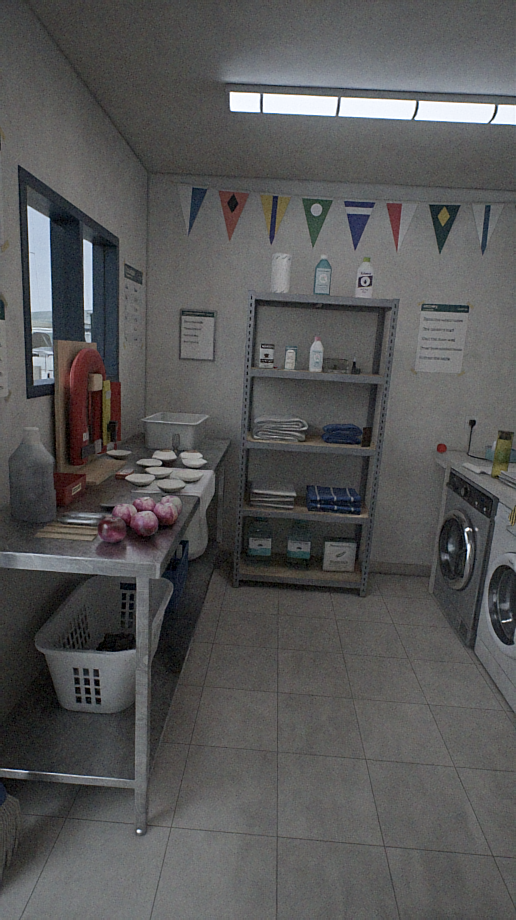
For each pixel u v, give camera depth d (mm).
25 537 1396
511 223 2948
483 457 3064
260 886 1362
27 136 1605
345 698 2139
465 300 3048
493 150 2391
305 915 1298
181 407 3260
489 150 2394
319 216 2981
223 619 2712
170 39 1688
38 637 1652
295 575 3084
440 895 1367
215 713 2003
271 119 2216
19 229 1595
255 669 2298
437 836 1538
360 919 1296
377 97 1928
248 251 3042
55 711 1690
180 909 1294
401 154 2502
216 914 1287
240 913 1293
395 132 2267
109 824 1512
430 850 1492
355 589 3163
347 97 1933
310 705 2083
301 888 1363
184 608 2416
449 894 1371
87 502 1737
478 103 1918
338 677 2277
